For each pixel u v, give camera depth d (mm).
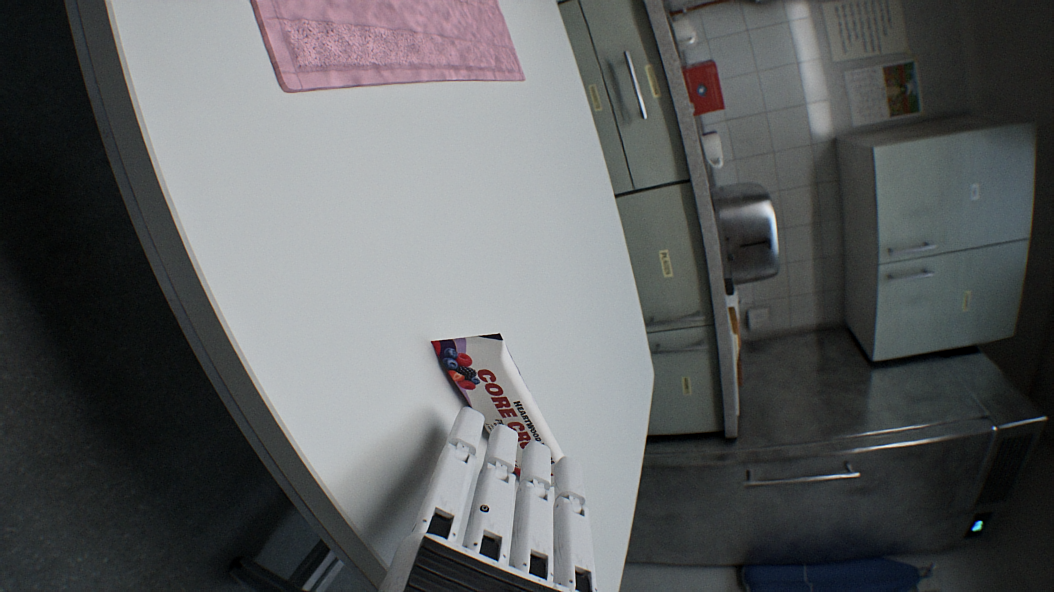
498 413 225
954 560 898
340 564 599
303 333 146
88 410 447
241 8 128
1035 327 1061
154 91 99
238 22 127
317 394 147
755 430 1143
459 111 282
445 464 155
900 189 923
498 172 325
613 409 535
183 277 117
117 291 521
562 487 182
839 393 1120
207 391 644
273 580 541
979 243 865
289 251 145
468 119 292
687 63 1269
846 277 1334
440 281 233
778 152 1287
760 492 1075
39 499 350
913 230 947
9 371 352
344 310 167
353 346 168
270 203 139
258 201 135
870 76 1051
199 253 112
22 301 382
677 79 816
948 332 999
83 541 387
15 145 375
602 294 565
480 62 317
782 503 1064
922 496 871
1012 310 874
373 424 170
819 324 1470
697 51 1249
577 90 655
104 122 123
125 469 478
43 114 411
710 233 932
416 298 212
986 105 903
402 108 222
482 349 205
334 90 175
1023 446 690
